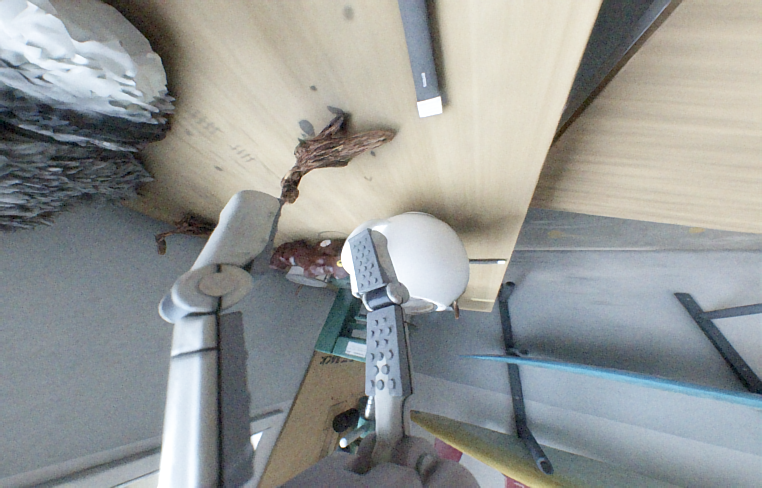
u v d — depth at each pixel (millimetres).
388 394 53
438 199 176
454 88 98
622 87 164
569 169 241
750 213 257
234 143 154
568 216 1263
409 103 107
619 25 538
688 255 1362
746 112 166
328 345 455
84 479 257
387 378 56
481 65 88
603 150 214
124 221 309
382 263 81
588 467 767
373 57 92
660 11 137
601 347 1175
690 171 219
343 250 127
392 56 90
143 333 321
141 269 323
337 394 733
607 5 511
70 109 104
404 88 101
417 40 79
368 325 73
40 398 243
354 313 535
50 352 250
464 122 112
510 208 171
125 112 109
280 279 554
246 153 161
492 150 125
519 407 1088
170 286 353
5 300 228
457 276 138
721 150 195
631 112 179
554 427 1021
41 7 70
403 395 51
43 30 73
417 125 118
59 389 255
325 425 668
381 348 63
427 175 152
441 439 837
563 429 1008
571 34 76
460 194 165
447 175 149
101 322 286
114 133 124
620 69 156
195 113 134
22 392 234
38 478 240
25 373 236
